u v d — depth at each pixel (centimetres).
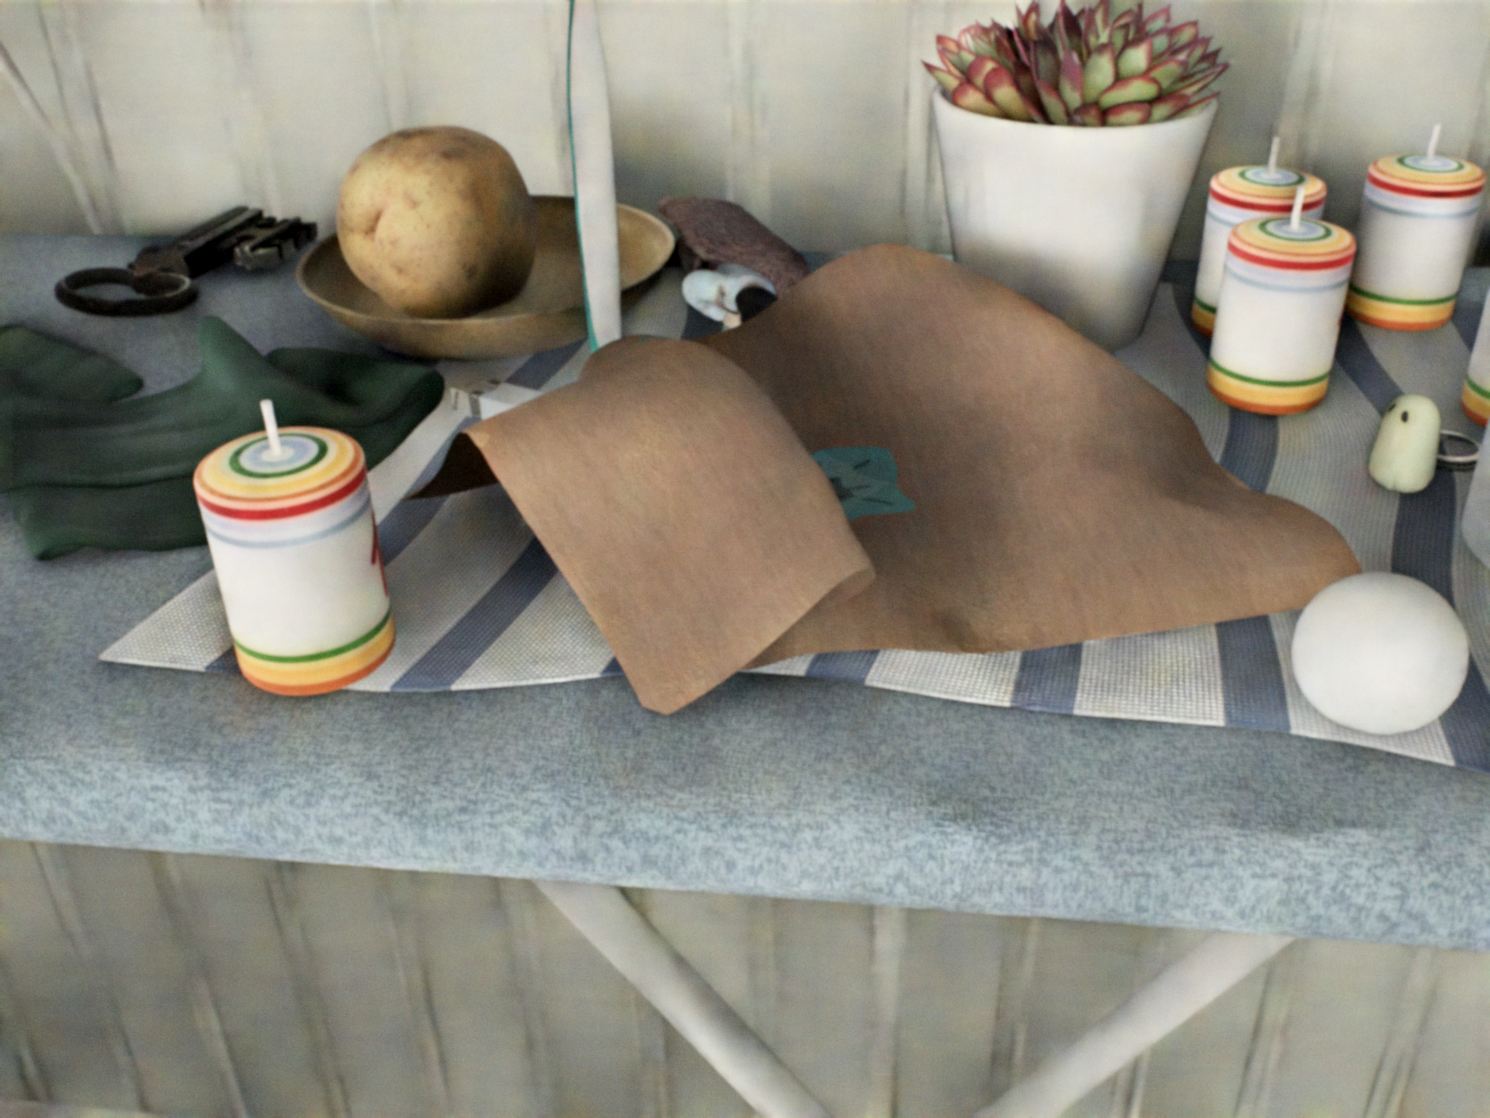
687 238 57.4
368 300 58.8
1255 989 90.4
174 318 58.6
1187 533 39.1
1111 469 41.5
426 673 37.1
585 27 45.8
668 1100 103.1
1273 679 36.2
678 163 67.7
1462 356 52.7
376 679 36.9
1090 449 41.9
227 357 48.8
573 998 98.8
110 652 38.2
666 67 65.5
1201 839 31.8
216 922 99.3
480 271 53.4
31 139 71.1
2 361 52.6
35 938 102.5
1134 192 48.8
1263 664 36.7
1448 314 54.7
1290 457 46.3
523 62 66.2
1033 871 32.2
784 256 55.4
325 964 100.1
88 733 35.5
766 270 54.6
